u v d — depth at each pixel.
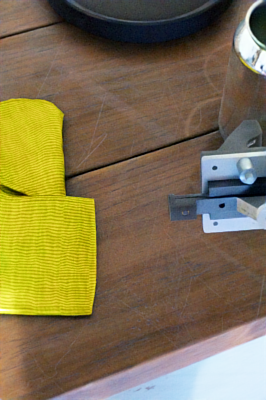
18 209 0.560
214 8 0.667
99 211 0.575
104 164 0.599
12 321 0.525
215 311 0.533
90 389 0.511
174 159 0.602
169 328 0.525
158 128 0.618
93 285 0.539
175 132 0.616
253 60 0.521
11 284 0.532
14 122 0.609
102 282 0.543
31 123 0.604
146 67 0.653
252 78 0.529
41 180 0.572
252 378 0.813
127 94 0.637
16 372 0.506
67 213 0.556
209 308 0.534
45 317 0.527
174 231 0.567
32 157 0.584
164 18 0.665
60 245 0.548
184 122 0.622
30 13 0.685
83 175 0.592
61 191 0.568
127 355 0.514
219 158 0.423
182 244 0.561
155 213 0.575
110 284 0.542
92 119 0.622
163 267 0.550
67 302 0.529
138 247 0.559
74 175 0.594
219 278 0.546
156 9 0.668
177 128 0.618
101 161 0.599
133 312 0.531
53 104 0.621
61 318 0.527
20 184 0.571
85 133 0.614
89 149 0.605
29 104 0.620
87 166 0.596
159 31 0.656
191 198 0.426
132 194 0.583
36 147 0.588
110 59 0.657
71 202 0.560
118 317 0.529
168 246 0.560
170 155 0.604
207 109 0.630
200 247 0.560
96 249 0.557
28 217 0.555
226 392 0.816
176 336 0.522
